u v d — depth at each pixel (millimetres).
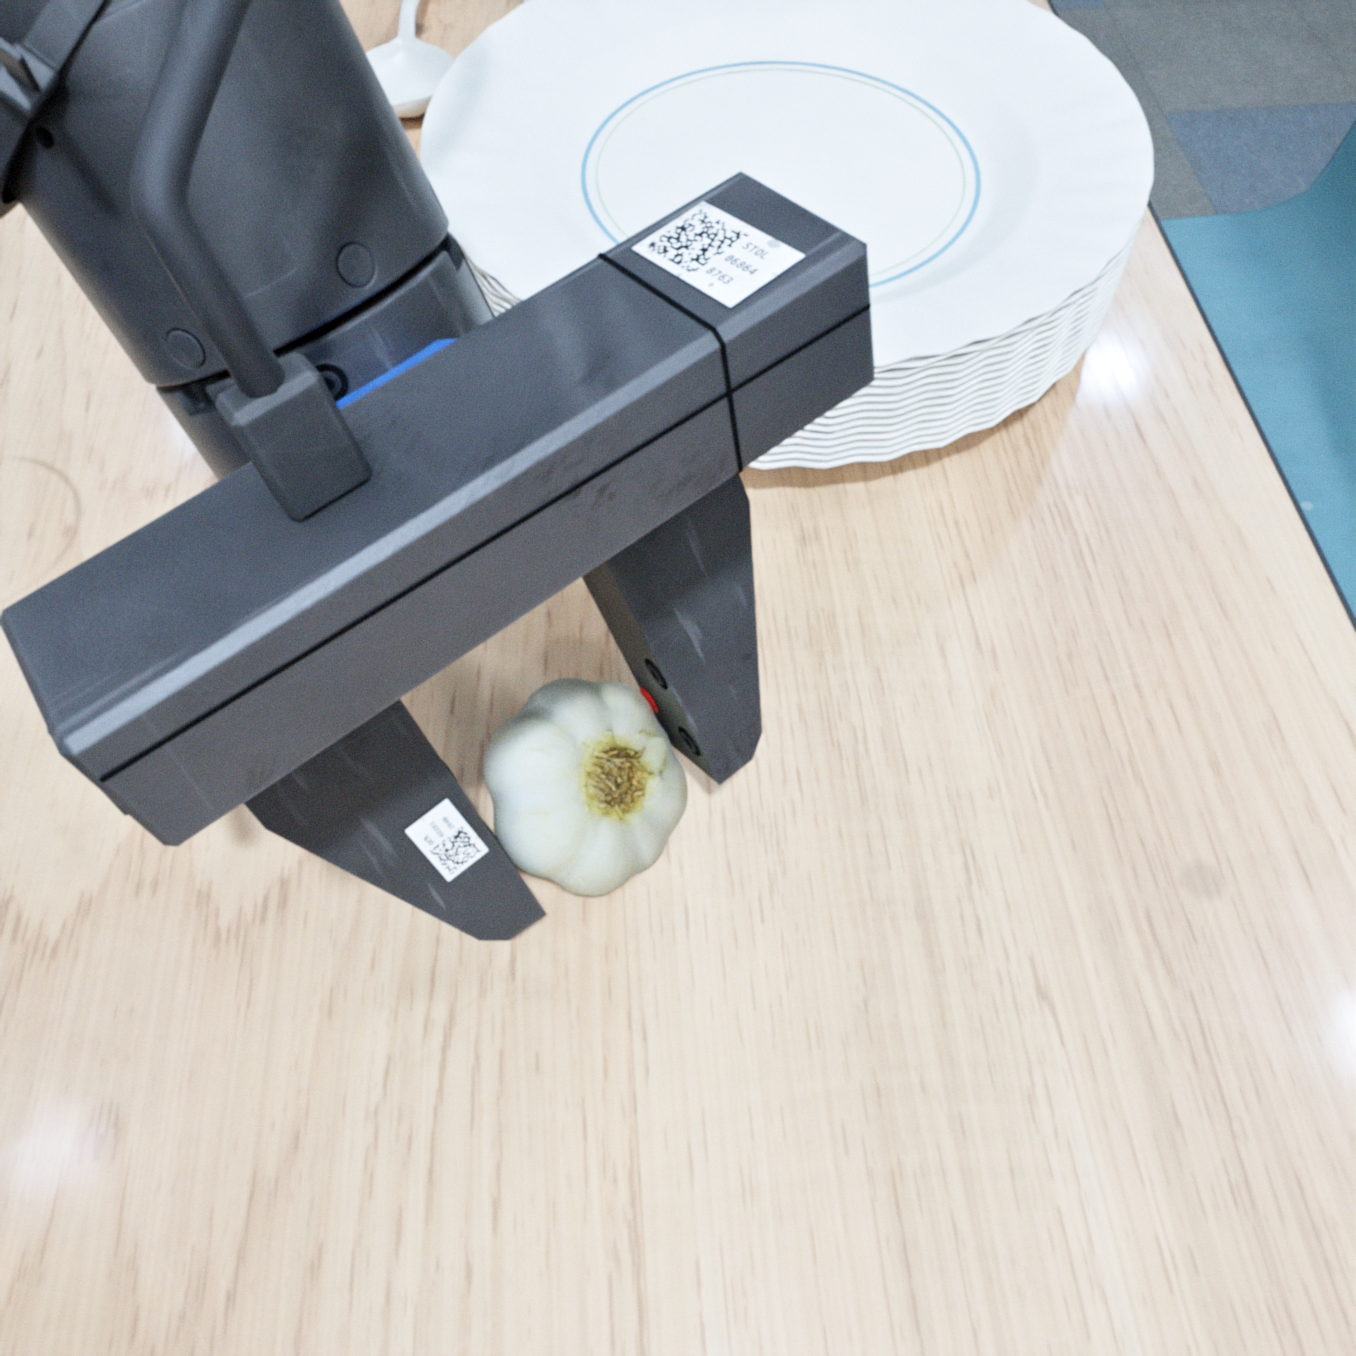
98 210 166
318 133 170
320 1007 268
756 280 162
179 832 153
